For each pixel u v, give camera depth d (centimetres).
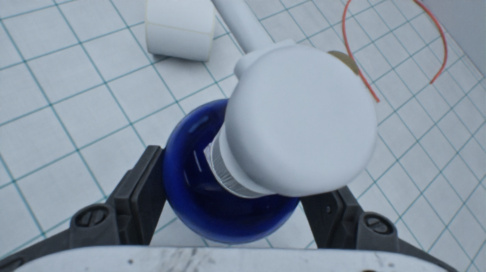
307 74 5.2
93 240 6.7
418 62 36.9
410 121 33.0
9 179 19.3
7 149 19.9
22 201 19.2
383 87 33.4
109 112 22.8
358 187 27.8
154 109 24.0
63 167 20.6
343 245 8.6
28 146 20.3
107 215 7.8
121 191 8.2
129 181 8.7
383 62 34.8
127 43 25.2
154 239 20.9
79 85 22.8
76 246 6.5
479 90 39.0
